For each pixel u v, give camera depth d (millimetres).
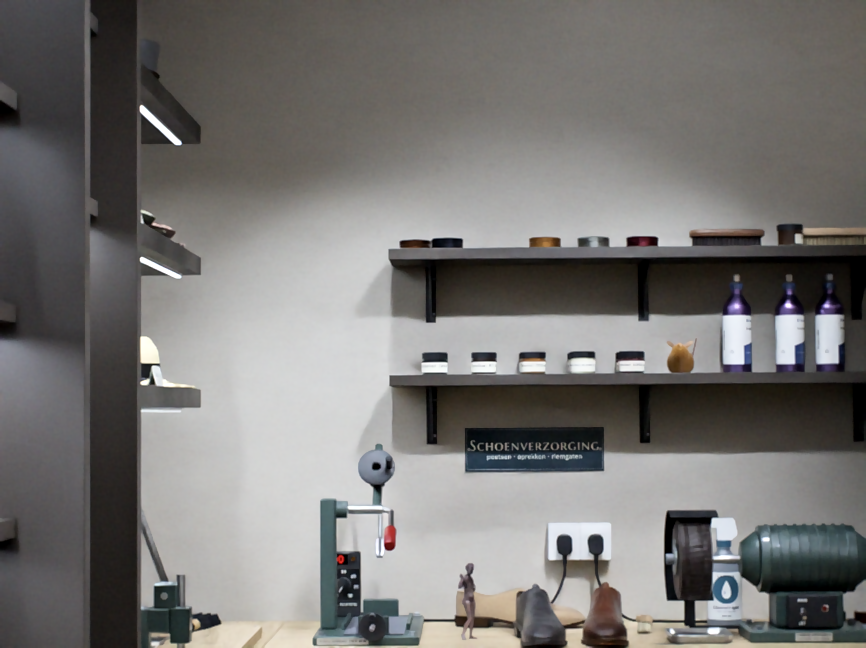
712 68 4637
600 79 4641
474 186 4635
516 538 4597
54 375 2620
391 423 4614
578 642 4125
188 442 4620
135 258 3047
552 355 4614
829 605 4093
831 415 4596
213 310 4633
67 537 2610
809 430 4596
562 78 4642
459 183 4636
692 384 4488
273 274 4634
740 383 4405
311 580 4601
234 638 4026
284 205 4641
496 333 4619
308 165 4644
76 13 2641
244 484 4614
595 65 4642
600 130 4635
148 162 4651
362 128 4646
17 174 2633
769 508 4589
